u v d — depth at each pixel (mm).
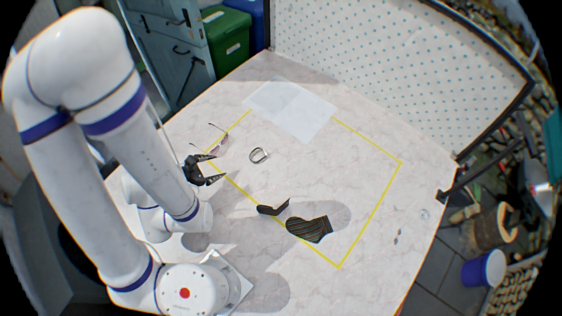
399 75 932
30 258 650
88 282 824
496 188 1767
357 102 1155
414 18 689
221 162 971
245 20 1589
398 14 724
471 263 1311
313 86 1209
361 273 741
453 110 837
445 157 989
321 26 1022
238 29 1604
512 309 709
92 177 332
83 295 700
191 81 1434
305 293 712
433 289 1352
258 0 1731
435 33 671
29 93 177
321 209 869
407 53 825
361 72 1074
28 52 151
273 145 1016
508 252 1388
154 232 633
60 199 274
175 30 1032
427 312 1262
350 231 823
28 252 664
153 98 2328
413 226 823
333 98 1165
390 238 803
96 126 256
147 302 449
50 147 241
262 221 846
